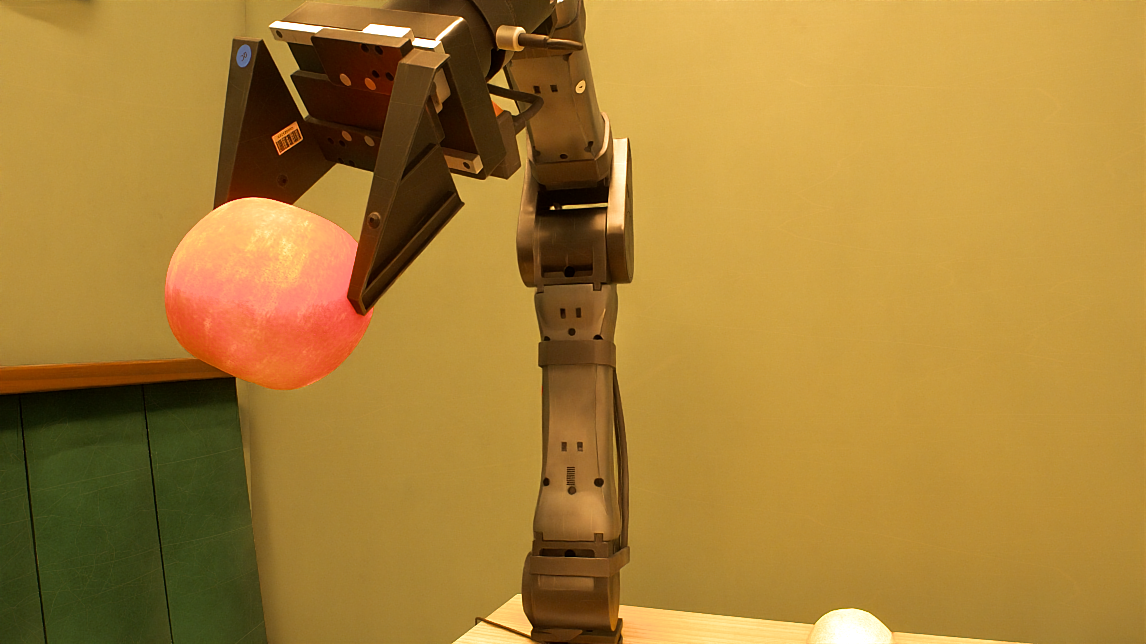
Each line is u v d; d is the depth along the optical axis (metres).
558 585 0.537
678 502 0.946
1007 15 0.814
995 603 0.812
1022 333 0.806
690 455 0.941
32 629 0.802
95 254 0.967
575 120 0.533
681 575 0.943
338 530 1.139
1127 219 0.770
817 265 0.888
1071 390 0.788
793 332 0.897
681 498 0.944
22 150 0.880
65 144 0.932
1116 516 0.770
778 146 0.906
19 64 0.878
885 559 0.855
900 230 0.854
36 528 0.828
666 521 0.951
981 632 0.816
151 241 1.048
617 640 0.559
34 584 0.815
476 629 0.807
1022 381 0.806
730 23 0.929
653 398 0.960
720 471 0.927
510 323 1.036
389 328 1.109
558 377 0.571
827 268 0.883
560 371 0.571
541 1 0.380
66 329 0.927
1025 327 0.805
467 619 1.055
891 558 0.852
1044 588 0.794
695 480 0.938
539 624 0.548
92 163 0.966
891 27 0.859
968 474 0.824
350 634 1.129
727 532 0.922
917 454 0.844
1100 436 0.777
